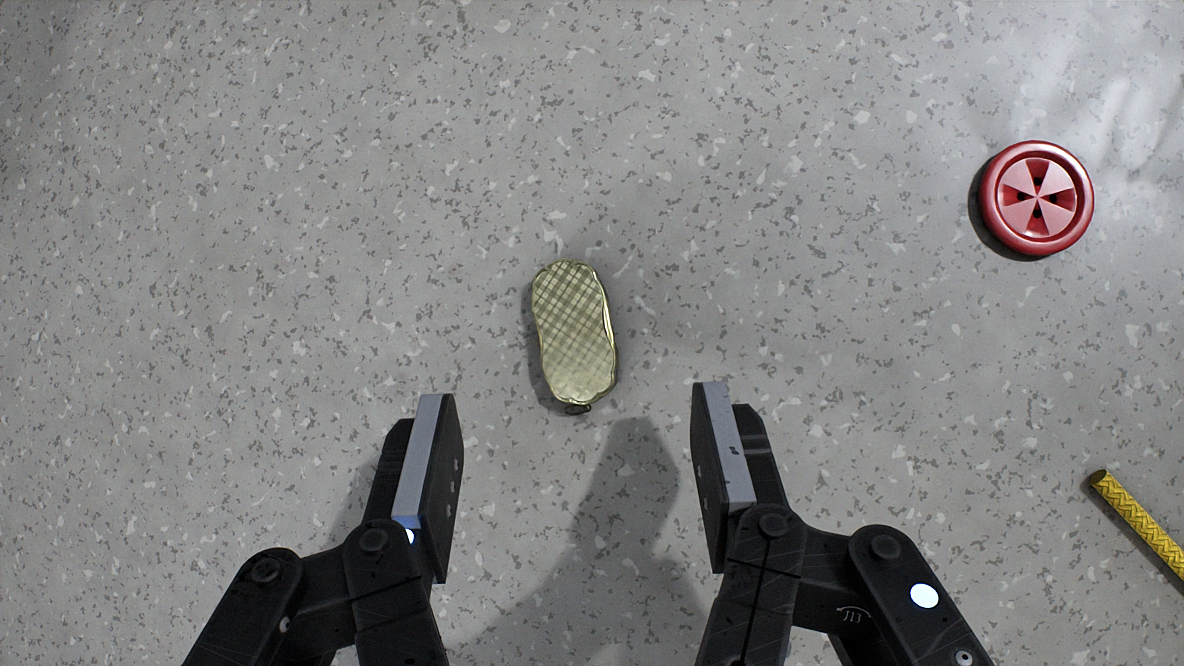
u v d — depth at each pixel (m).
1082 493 0.171
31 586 0.231
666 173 0.192
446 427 0.152
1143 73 0.169
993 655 0.174
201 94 0.220
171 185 0.221
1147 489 0.168
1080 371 0.172
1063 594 0.171
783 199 0.187
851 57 0.184
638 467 0.192
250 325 0.215
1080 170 0.168
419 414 0.152
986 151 0.177
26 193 0.234
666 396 0.191
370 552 0.120
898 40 0.181
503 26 0.201
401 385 0.205
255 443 0.214
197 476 0.217
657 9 0.193
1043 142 0.170
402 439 0.151
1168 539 0.162
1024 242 0.171
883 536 0.117
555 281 0.189
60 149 0.231
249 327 0.215
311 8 0.213
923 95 0.180
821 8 0.185
